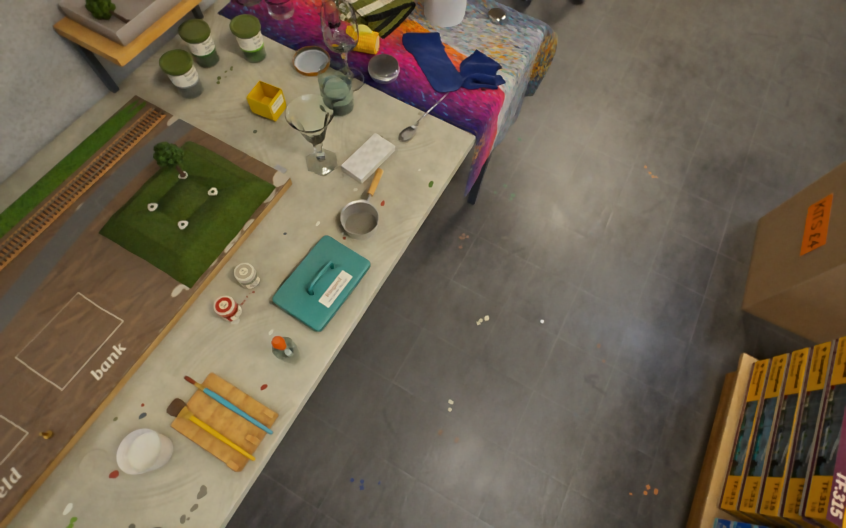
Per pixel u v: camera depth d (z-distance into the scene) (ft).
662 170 6.376
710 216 6.099
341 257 2.590
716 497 4.315
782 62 7.418
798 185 6.393
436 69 3.334
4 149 2.723
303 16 3.503
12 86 2.604
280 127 3.056
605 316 5.428
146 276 2.490
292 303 2.462
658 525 4.538
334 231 2.753
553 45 3.869
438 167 2.989
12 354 2.283
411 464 4.649
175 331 2.453
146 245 2.485
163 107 3.074
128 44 2.587
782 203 5.737
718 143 6.634
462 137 3.103
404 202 2.864
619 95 6.924
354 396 4.896
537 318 5.372
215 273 2.577
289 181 2.825
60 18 2.657
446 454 4.706
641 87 7.018
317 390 4.902
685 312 5.504
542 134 6.530
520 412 4.918
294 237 2.723
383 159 2.951
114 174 2.746
